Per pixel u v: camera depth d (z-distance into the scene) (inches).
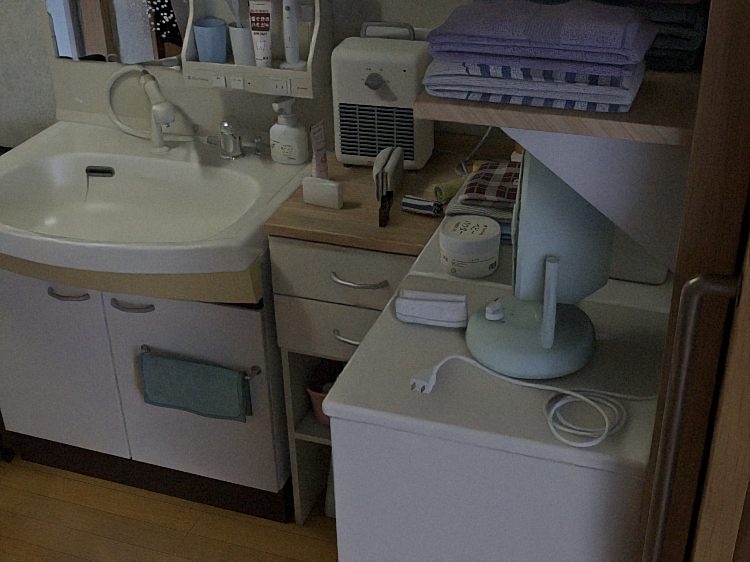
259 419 87.69
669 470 39.63
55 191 94.45
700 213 36.44
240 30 86.27
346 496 50.74
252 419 87.97
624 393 48.12
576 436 45.43
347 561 52.99
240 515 95.71
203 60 88.60
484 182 62.22
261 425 87.95
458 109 38.99
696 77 41.16
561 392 48.11
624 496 44.93
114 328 88.40
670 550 44.14
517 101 38.62
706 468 42.01
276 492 91.31
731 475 37.61
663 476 39.83
